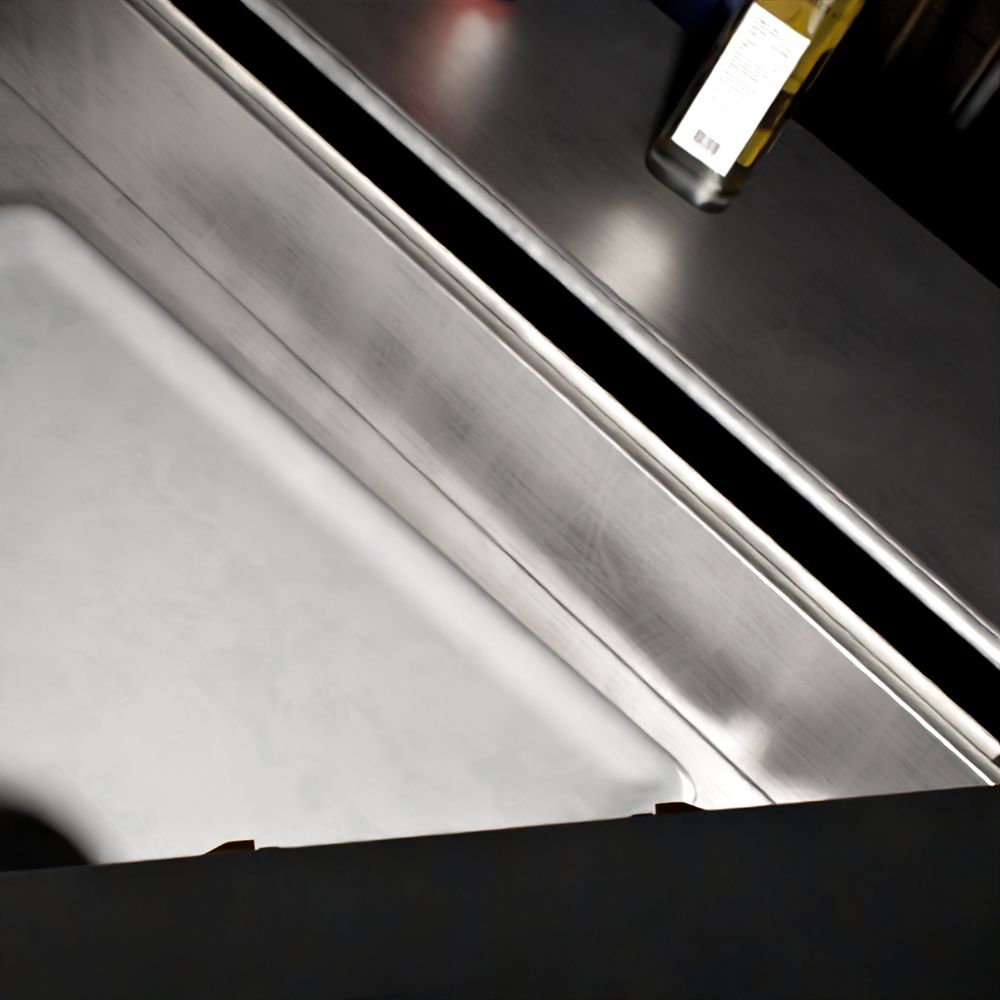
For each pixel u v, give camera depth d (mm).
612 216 916
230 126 864
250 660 725
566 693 787
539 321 832
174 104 879
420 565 803
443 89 930
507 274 848
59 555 718
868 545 822
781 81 910
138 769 664
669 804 136
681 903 74
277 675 726
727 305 906
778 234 983
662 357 850
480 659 783
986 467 908
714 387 851
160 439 790
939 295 1018
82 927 76
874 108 3897
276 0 919
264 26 906
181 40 873
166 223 907
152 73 880
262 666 725
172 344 832
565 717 782
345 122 877
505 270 849
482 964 70
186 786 668
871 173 3658
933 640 796
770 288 937
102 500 749
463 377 836
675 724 826
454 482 859
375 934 74
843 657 773
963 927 70
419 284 833
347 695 735
